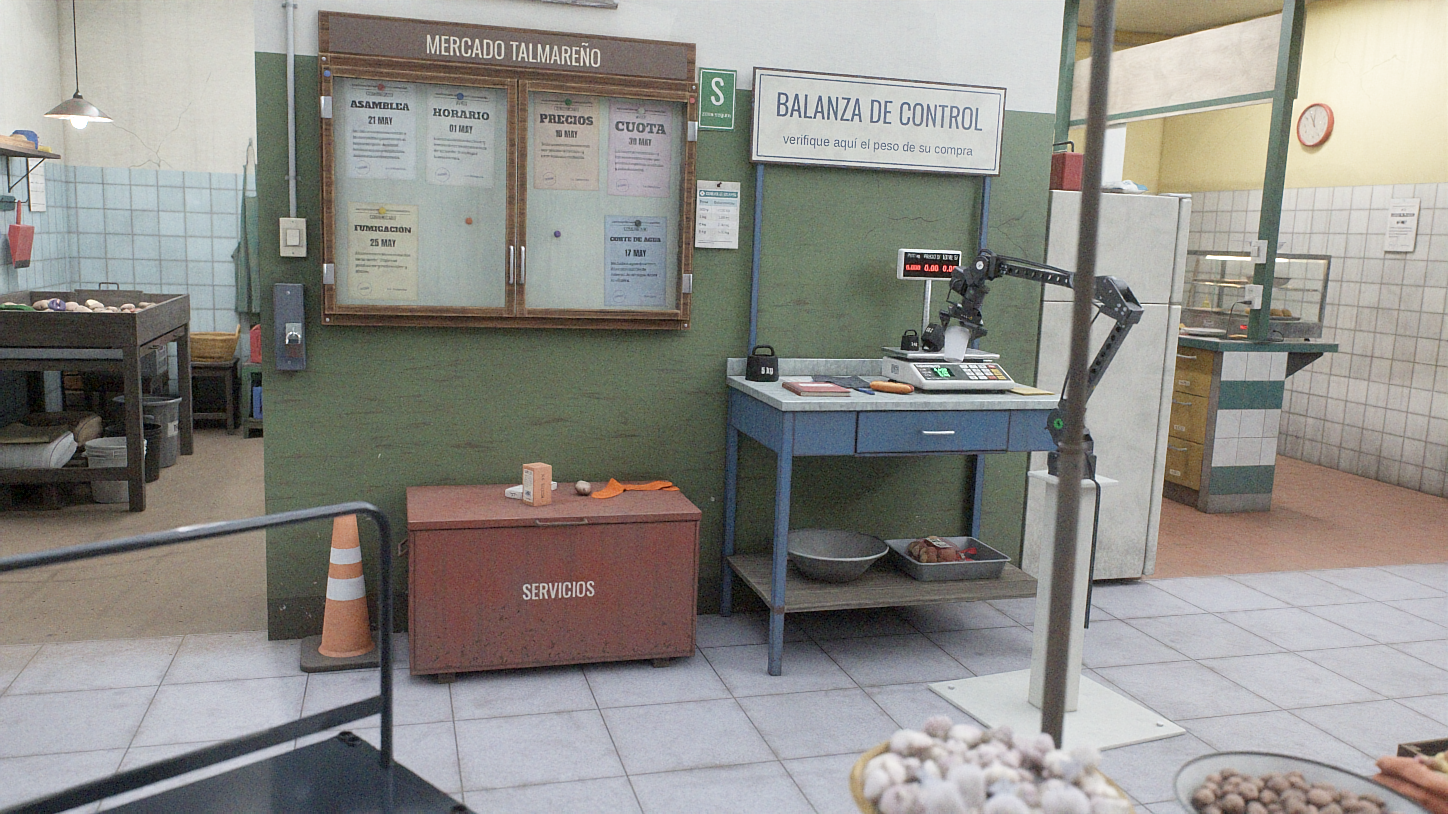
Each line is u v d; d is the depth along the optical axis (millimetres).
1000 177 4022
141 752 2790
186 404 6206
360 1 3345
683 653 3467
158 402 5824
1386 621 4183
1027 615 4092
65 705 3038
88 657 3370
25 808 1741
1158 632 3964
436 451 3615
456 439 3626
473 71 3394
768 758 2890
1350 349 7044
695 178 3636
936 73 3891
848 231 3892
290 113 3320
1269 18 5719
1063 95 7372
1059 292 4196
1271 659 3742
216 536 1903
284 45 3306
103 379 6197
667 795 2679
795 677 3430
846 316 3939
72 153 6693
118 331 4890
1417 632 4073
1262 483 5878
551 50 3496
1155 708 3303
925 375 3574
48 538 4571
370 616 3638
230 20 6817
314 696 3157
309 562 3558
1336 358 7149
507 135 3431
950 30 3881
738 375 3842
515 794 2656
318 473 3523
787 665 3523
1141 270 4281
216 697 3126
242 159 6955
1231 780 1955
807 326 3904
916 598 3536
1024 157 4036
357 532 3419
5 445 5005
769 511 3973
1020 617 4066
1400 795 1927
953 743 1803
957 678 3472
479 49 3436
